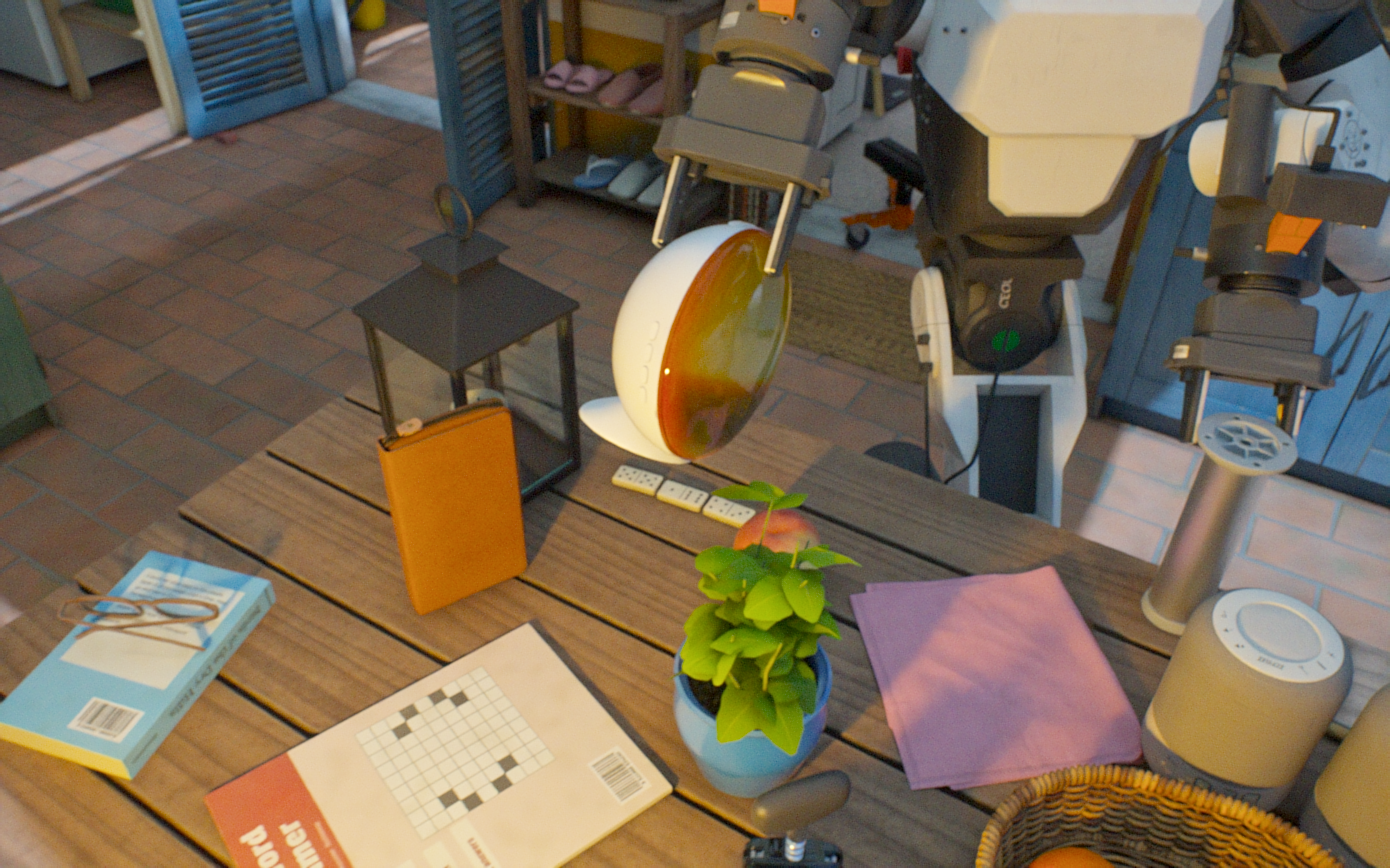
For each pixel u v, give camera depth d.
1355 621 1.952
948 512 1.096
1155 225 2.102
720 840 0.811
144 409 2.448
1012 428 1.239
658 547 1.056
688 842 0.810
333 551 1.051
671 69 2.686
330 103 3.864
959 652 0.947
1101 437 2.370
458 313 0.956
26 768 0.858
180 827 0.821
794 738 0.733
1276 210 0.795
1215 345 0.876
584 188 3.110
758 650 0.705
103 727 0.858
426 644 0.960
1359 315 1.984
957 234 1.153
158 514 2.170
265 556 1.047
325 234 3.092
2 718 0.864
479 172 3.120
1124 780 0.777
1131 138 1.033
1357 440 2.106
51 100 3.895
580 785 0.841
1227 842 0.771
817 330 2.692
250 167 3.443
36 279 2.897
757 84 0.723
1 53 3.973
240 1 3.772
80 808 0.830
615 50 3.118
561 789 0.838
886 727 0.891
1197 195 2.036
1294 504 2.200
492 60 3.045
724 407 0.742
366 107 3.834
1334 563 2.066
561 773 0.849
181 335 2.680
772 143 0.716
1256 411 2.195
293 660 0.945
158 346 2.644
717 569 0.735
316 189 3.321
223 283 2.878
